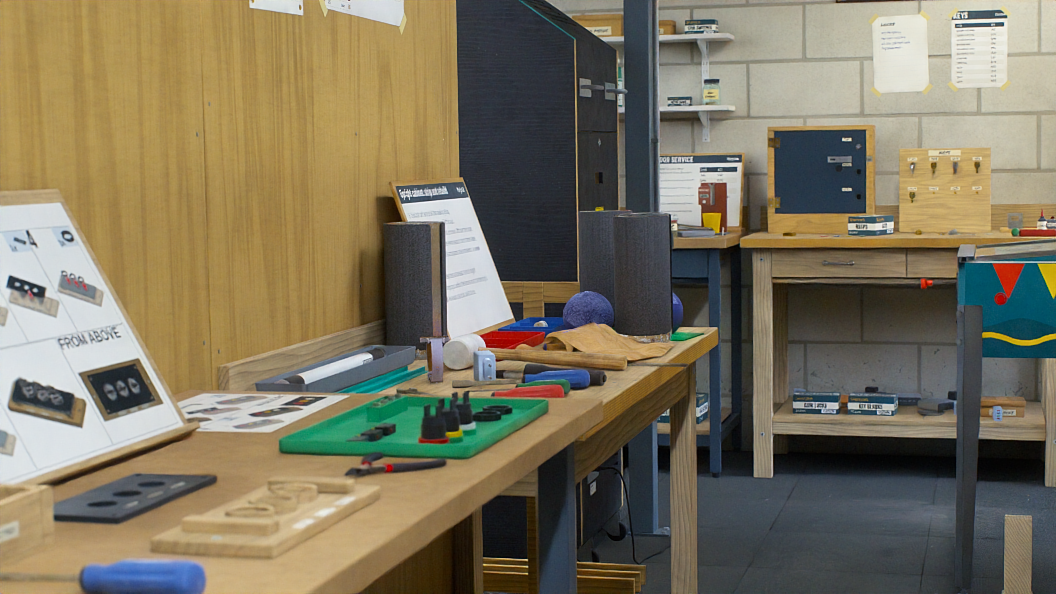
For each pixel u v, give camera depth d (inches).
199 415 84.10
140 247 88.89
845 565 197.24
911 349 265.69
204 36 95.97
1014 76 258.12
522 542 192.95
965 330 179.54
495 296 136.17
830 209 256.91
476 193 190.79
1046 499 232.05
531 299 142.79
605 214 134.48
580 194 189.57
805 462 262.84
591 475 195.62
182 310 93.59
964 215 254.17
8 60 76.73
